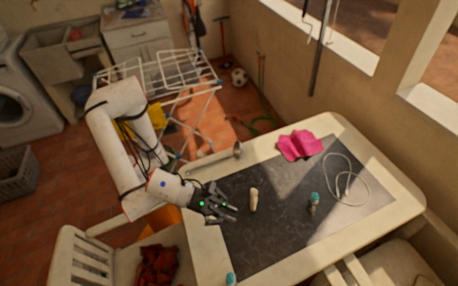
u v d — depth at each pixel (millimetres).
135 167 1166
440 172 1033
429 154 1057
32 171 2104
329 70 1539
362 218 985
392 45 1079
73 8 2448
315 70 1644
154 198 795
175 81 1629
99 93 855
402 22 1007
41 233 1819
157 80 1574
